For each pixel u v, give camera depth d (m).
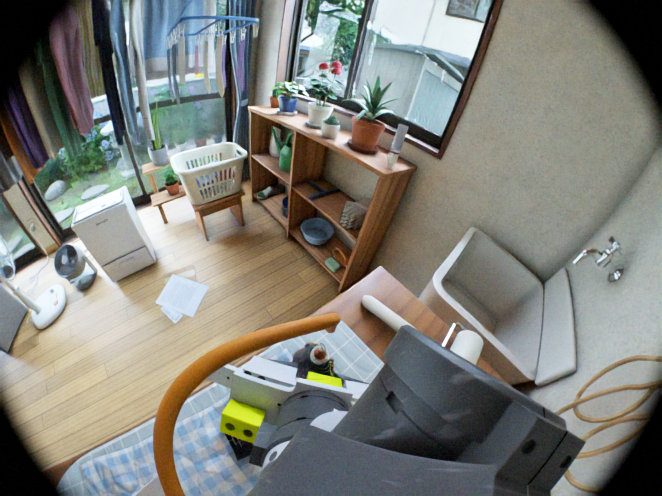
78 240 1.090
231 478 0.152
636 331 0.133
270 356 0.271
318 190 1.239
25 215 0.644
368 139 0.791
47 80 0.226
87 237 0.717
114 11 0.245
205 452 0.165
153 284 1.062
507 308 0.688
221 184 1.290
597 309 0.264
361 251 1.080
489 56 0.443
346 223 1.025
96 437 0.432
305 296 1.238
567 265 0.500
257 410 0.133
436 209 0.887
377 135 0.784
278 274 1.310
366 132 0.767
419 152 0.832
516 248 0.666
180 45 0.509
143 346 0.813
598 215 0.380
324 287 1.307
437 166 0.799
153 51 0.690
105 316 0.833
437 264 0.994
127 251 0.952
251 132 1.336
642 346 0.108
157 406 0.653
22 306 0.551
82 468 0.084
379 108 0.701
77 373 0.573
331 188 1.283
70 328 0.695
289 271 1.342
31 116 0.263
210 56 0.945
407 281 1.190
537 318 0.477
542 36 0.278
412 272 1.137
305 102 1.182
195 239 1.370
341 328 0.321
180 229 1.405
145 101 0.566
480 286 0.762
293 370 0.173
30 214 0.679
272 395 0.137
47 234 0.854
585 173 0.377
